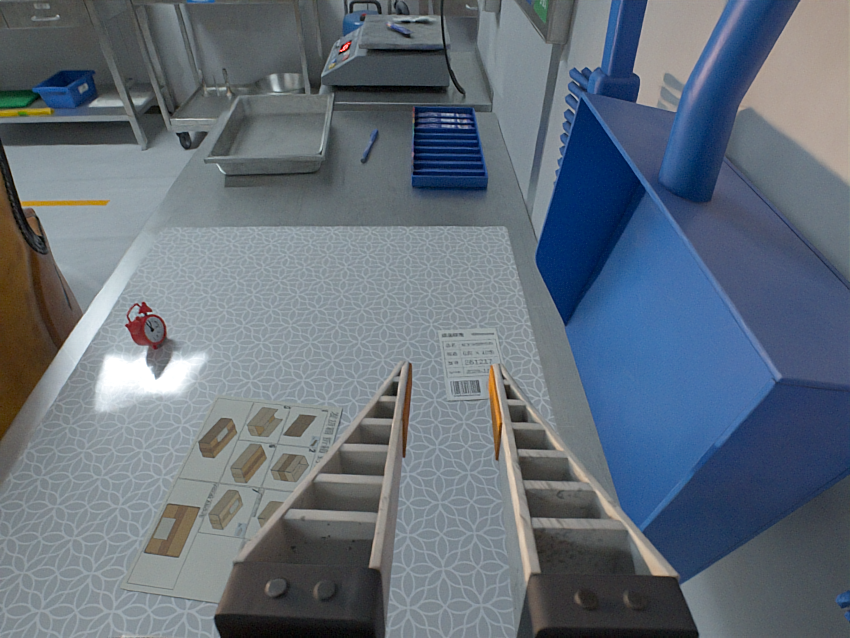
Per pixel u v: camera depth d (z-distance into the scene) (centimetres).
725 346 25.1
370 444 16.3
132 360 59.8
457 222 83.5
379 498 13.7
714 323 26.0
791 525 26.3
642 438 31.0
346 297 69.0
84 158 268.4
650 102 41.9
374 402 17.0
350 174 94.8
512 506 13.6
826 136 23.8
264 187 90.6
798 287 18.1
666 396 29.2
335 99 122.7
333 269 73.5
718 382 25.2
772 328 15.7
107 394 56.1
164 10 277.3
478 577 42.9
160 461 50.2
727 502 19.5
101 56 292.3
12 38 282.6
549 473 14.9
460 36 293.3
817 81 24.3
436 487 49.0
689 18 35.6
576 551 12.6
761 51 17.6
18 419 53.4
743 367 23.7
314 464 50.3
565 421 55.1
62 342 91.3
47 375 57.9
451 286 71.3
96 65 295.7
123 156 270.5
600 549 12.5
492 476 49.9
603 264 38.7
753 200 23.3
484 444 52.6
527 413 17.0
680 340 28.6
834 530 23.5
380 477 13.6
